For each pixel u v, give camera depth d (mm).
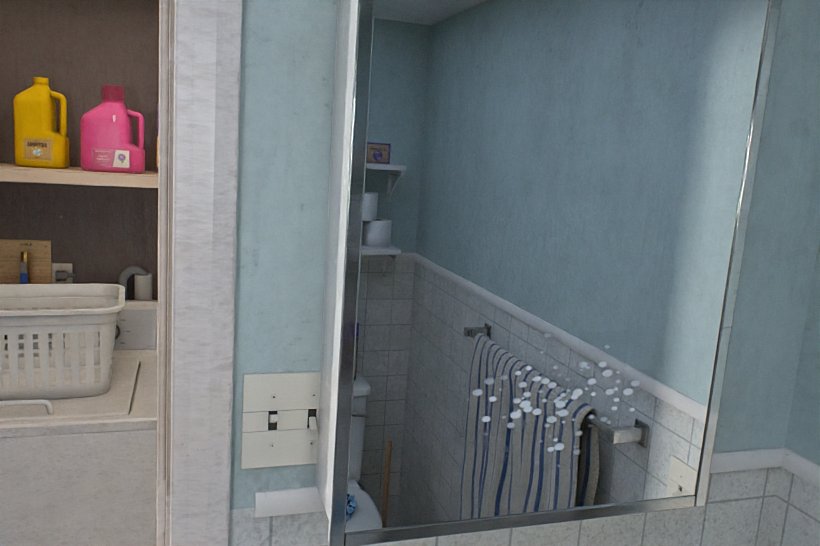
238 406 792
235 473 805
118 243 2496
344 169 698
